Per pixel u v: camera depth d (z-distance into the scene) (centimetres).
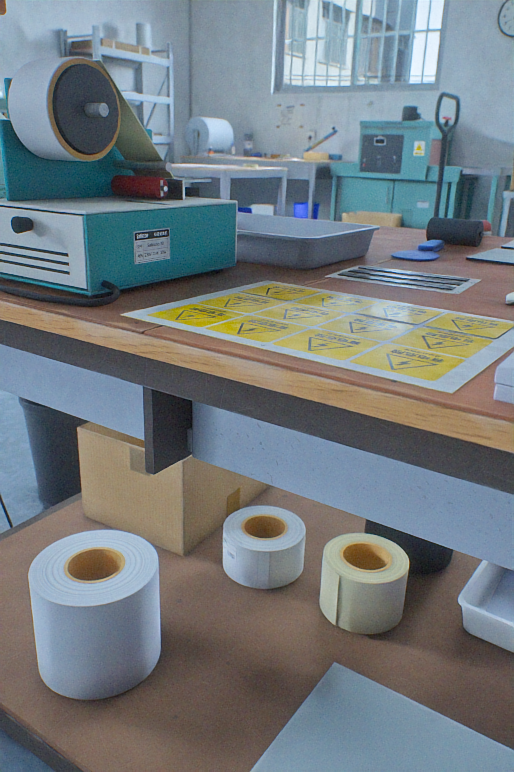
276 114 672.4
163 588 111.5
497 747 81.4
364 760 79.0
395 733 82.9
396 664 96.6
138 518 123.7
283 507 138.3
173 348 46.8
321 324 51.5
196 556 120.6
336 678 91.3
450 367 41.9
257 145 695.0
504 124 554.4
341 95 627.9
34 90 54.9
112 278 57.8
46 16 556.5
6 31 529.5
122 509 125.4
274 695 90.3
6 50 533.1
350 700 87.7
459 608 109.0
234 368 44.1
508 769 78.5
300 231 93.3
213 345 45.2
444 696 91.1
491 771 78.2
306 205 606.3
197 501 120.3
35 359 74.8
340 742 81.3
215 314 53.5
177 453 65.0
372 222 535.6
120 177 68.8
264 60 663.3
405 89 597.4
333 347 45.5
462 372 41.0
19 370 77.2
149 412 60.5
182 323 50.4
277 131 677.1
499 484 38.8
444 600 110.9
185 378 51.1
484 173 520.3
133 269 59.8
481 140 568.2
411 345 46.6
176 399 62.9
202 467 119.4
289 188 687.6
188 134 655.0
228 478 128.9
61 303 55.1
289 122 666.4
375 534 119.5
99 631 84.7
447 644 100.9
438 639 101.9
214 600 109.0
